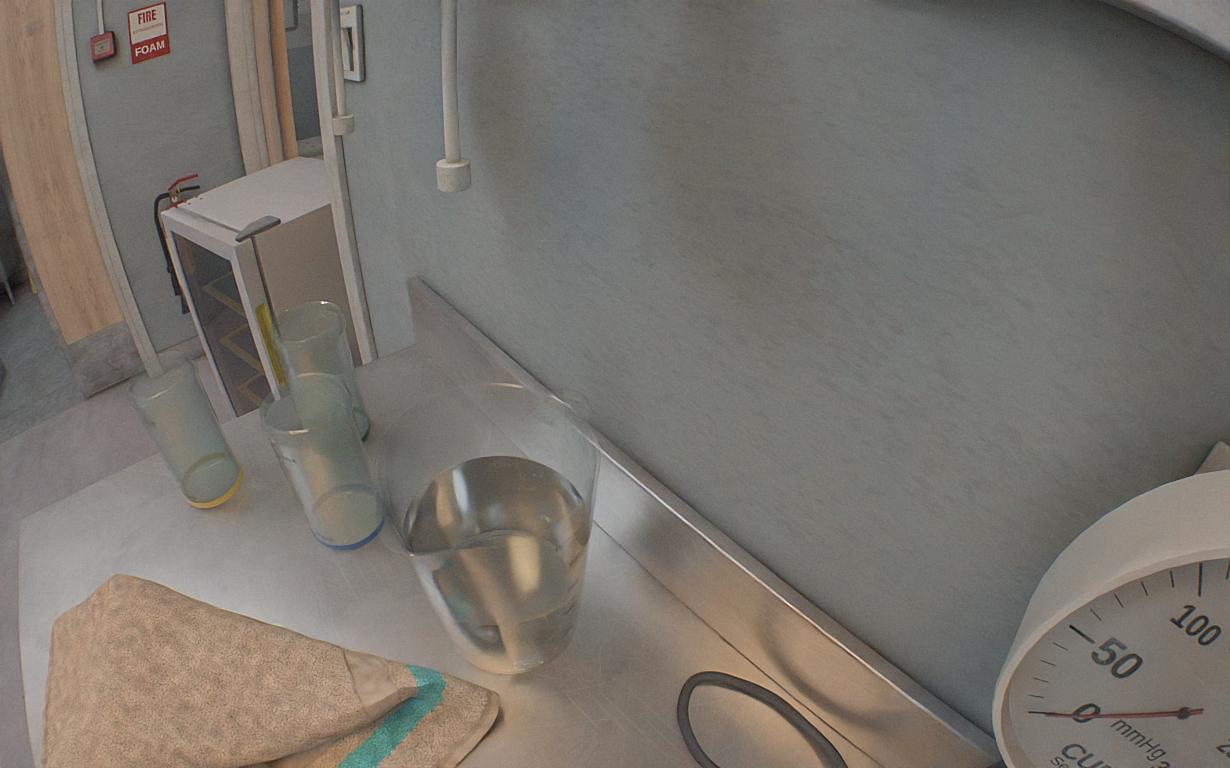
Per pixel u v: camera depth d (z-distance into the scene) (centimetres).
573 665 32.1
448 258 48.4
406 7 38.7
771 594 28.5
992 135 13.8
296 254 100.3
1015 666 11.0
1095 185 11.6
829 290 21.1
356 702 24.8
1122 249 11.5
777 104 19.6
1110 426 13.3
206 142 160.1
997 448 17.3
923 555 21.4
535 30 28.3
